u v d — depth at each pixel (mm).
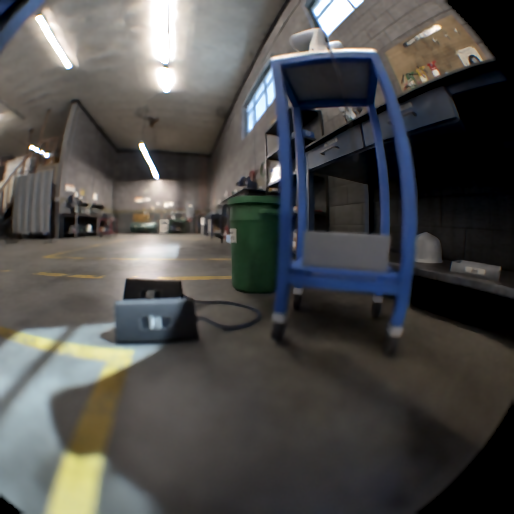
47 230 3866
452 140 369
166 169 11445
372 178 1190
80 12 1510
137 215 10845
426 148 535
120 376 360
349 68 428
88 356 405
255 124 4214
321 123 1965
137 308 550
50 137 7074
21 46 1504
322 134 1975
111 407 264
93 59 3311
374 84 435
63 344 425
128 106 6225
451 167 572
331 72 481
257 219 972
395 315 374
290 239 520
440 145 453
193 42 3314
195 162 11706
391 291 384
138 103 6119
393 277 391
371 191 1434
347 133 860
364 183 1361
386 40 698
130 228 10785
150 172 11296
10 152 6624
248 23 2600
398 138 340
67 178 5745
